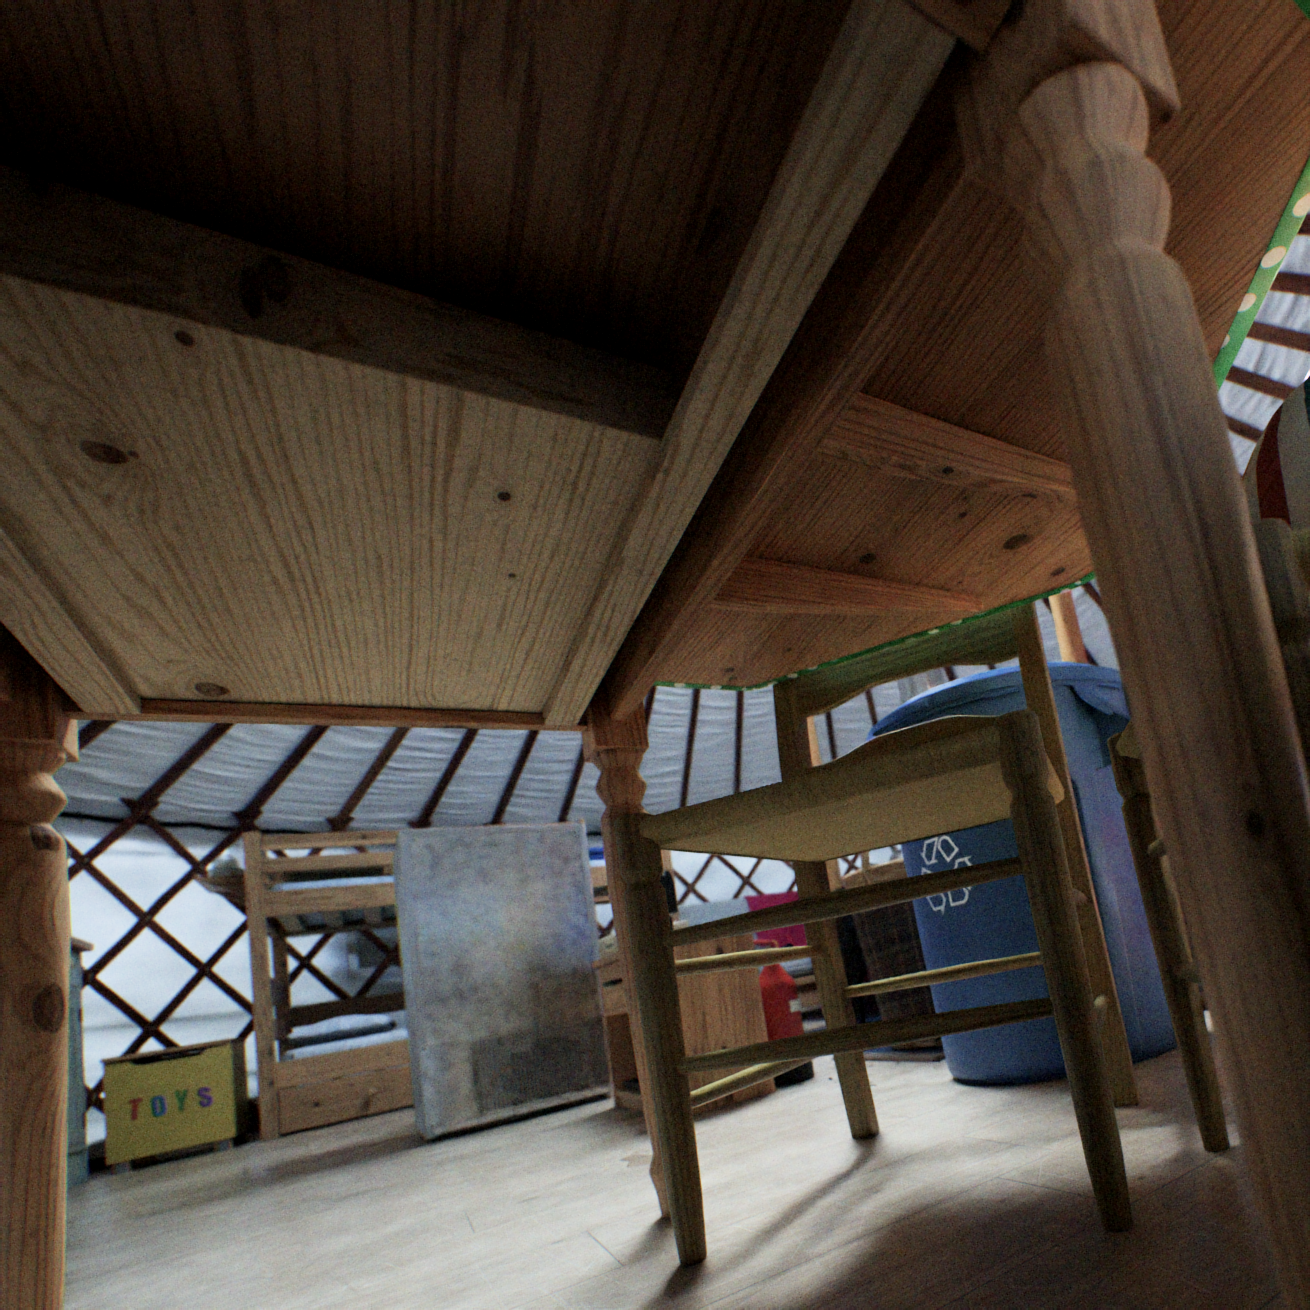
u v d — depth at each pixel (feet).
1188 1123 2.953
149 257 1.252
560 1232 3.070
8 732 2.191
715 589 2.313
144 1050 10.926
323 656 2.383
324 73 1.179
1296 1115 0.834
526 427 1.623
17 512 1.595
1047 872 2.166
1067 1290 1.786
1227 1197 2.159
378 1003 12.822
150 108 1.182
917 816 3.049
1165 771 0.920
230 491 1.646
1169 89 1.041
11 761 2.203
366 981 13.730
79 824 10.734
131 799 11.293
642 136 1.346
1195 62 1.393
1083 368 0.962
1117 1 1.003
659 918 2.567
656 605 2.608
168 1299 3.163
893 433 2.078
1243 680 0.874
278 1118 10.025
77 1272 4.020
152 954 11.250
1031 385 2.138
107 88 1.150
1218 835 0.872
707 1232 2.718
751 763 18.104
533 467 1.743
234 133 1.233
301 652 2.336
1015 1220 2.285
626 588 2.216
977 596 3.369
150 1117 9.372
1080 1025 2.116
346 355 1.391
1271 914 0.848
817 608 2.872
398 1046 10.940
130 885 11.193
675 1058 2.505
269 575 1.948
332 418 1.508
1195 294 1.925
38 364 1.290
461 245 1.473
